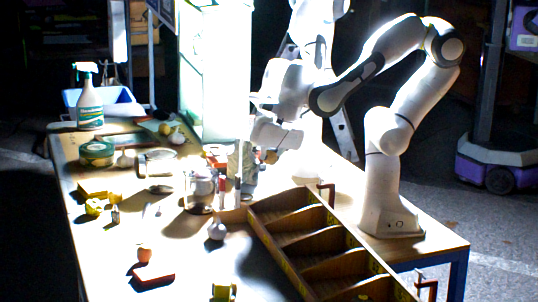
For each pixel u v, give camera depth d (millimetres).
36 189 4457
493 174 4494
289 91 2395
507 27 4401
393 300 1940
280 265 2133
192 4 2966
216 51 2928
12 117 5648
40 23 5090
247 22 2927
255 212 2427
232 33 2923
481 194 4540
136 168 2786
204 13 2865
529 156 4491
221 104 3005
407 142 2424
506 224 4171
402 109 2446
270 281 2067
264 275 2096
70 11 5497
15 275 3550
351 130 5158
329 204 2439
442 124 5729
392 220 2567
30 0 5857
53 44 4545
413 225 2583
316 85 2362
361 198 2856
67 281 3511
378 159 2544
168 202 2520
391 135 2405
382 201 2553
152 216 2420
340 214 2723
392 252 2469
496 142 4624
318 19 2735
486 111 4524
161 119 3253
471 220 4207
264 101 2425
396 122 2427
